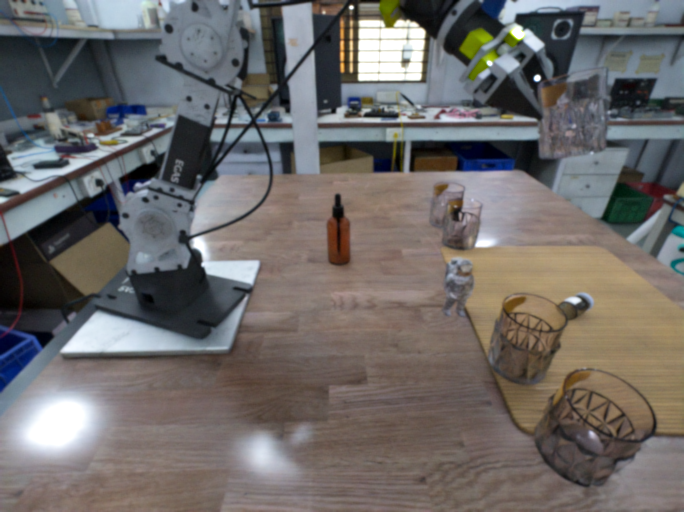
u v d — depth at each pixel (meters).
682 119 2.465
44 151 1.770
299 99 1.408
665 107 2.845
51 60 2.441
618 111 2.467
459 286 0.498
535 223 0.818
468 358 0.463
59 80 2.509
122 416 0.392
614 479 0.332
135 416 0.392
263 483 0.331
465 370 0.446
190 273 0.520
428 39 2.893
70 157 1.643
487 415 0.391
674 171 3.443
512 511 0.310
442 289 0.596
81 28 2.227
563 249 0.704
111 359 0.465
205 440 0.368
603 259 0.670
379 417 0.390
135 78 2.998
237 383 0.430
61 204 1.437
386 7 0.430
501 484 0.329
